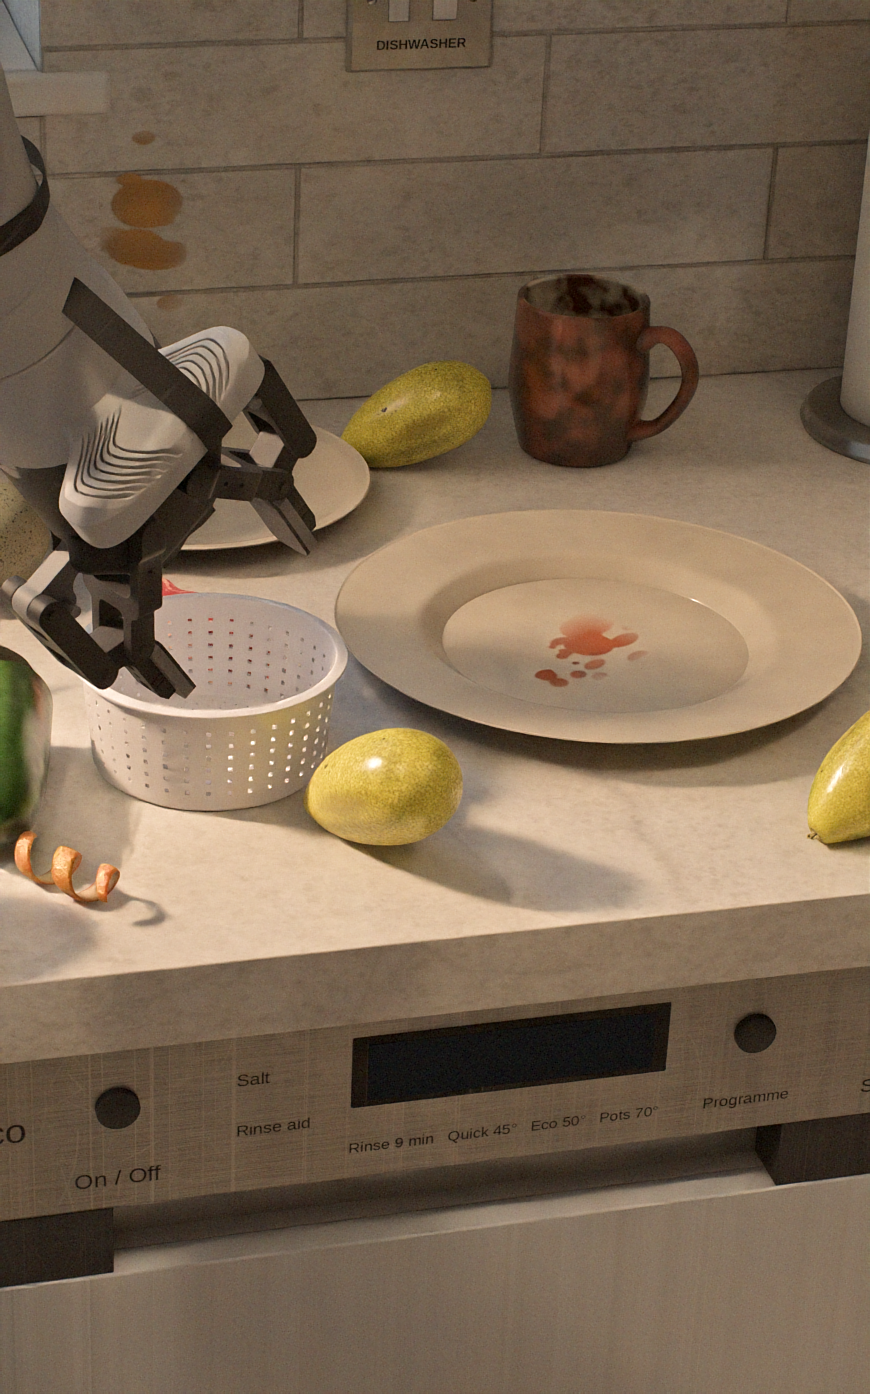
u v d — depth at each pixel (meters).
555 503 1.725
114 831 1.378
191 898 1.329
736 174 1.850
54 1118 1.323
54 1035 1.280
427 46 1.753
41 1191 1.339
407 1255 1.409
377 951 1.302
